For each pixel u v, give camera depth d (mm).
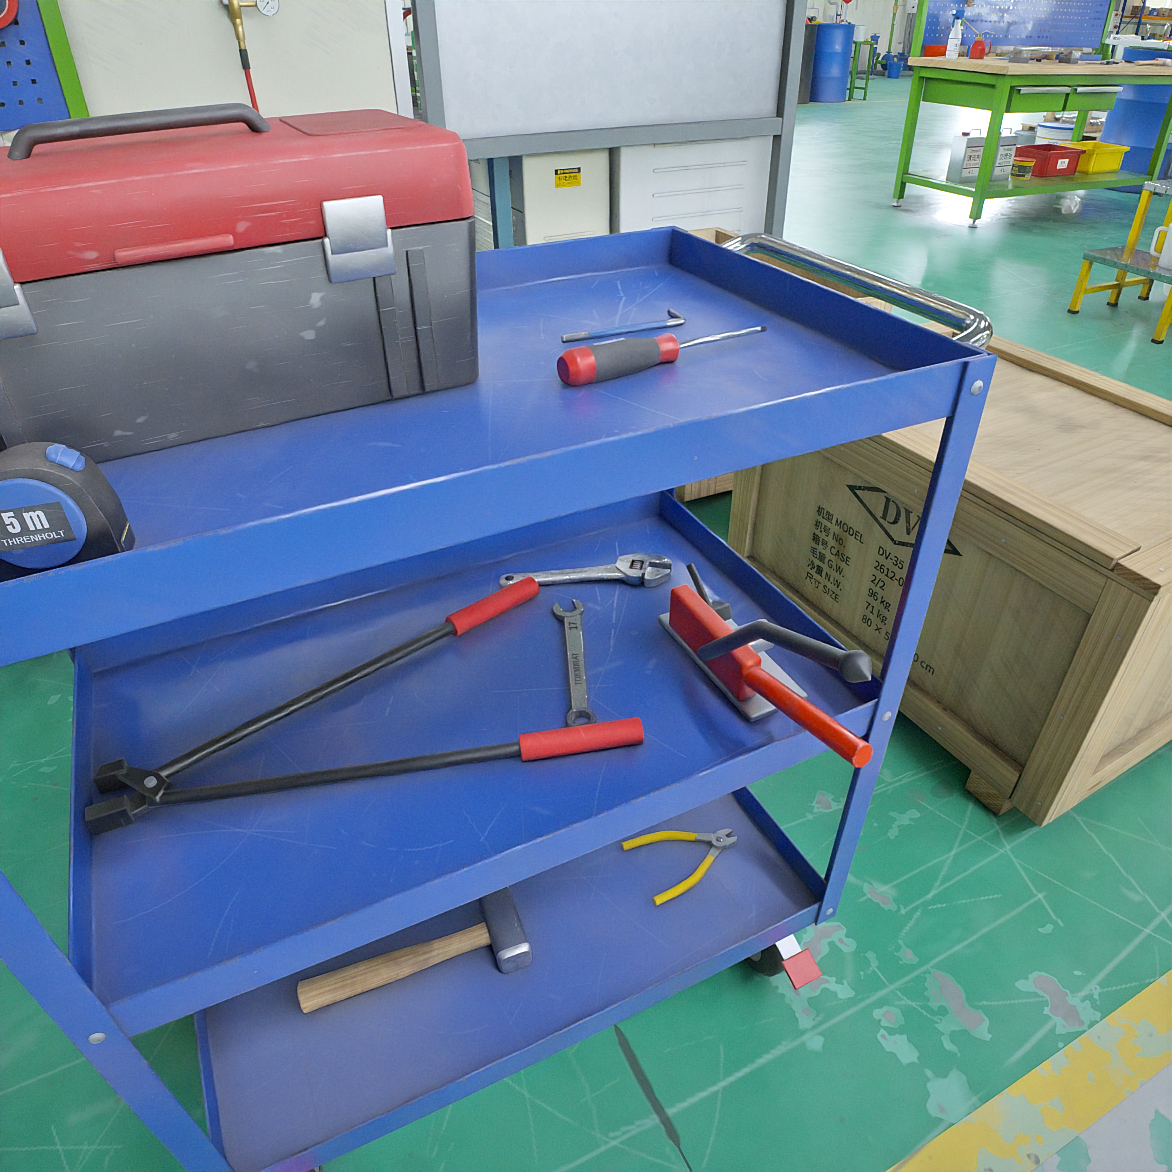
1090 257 3155
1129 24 16590
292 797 727
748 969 1087
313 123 571
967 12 4509
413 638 906
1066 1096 940
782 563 1615
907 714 1396
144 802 708
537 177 2492
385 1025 884
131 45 1754
